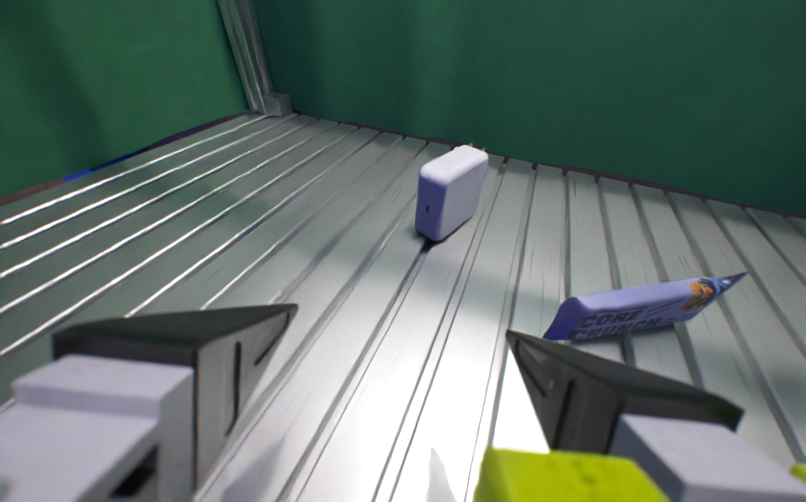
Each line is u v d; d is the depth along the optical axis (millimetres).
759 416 204
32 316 235
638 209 411
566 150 472
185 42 482
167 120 492
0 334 223
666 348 241
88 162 406
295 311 111
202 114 540
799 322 267
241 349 72
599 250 329
